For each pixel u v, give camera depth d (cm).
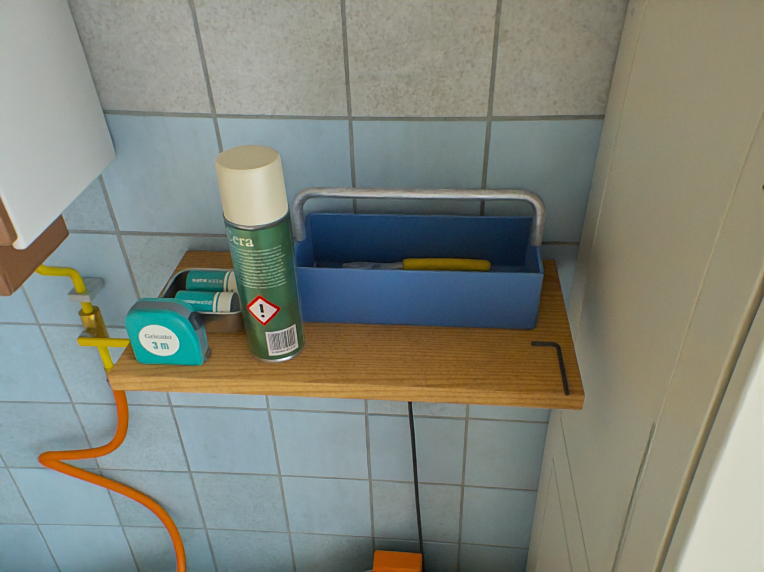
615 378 61.6
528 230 76.5
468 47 68.3
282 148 76.5
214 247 85.3
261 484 113.1
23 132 62.0
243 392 66.7
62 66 67.9
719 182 40.8
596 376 68.8
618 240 62.2
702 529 44.2
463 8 66.3
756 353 35.9
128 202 82.7
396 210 79.8
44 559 130.9
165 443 108.8
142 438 108.6
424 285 68.4
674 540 47.1
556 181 75.9
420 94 71.4
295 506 115.8
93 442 110.1
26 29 62.6
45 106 65.1
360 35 68.5
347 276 68.6
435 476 107.9
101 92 74.8
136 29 70.5
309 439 105.4
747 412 38.0
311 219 78.2
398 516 114.8
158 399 102.9
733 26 40.6
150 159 79.0
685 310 45.1
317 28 68.6
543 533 100.0
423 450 104.5
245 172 55.5
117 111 76.0
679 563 46.5
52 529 125.0
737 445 39.5
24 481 117.3
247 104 73.9
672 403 47.0
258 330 65.3
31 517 123.3
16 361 100.5
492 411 98.2
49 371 101.2
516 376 65.0
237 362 67.9
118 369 67.6
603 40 67.0
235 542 123.4
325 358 67.9
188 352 66.4
